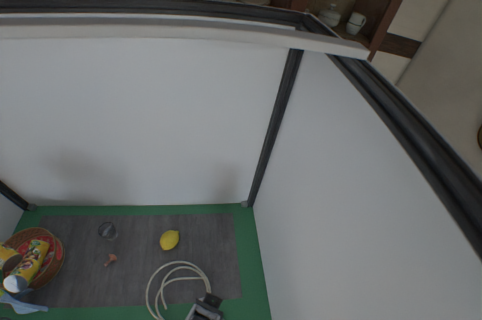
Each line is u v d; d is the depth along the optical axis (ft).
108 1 1.219
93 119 2.014
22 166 2.333
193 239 3.182
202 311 1.777
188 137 2.415
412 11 3.371
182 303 2.581
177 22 0.829
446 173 0.569
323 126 1.476
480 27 2.780
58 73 1.594
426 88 3.822
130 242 2.976
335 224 1.327
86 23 0.734
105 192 2.998
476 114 2.930
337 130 1.312
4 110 1.735
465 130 3.108
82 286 2.469
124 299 2.478
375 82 0.856
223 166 2.901
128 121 2.112
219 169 2.939
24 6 1.142
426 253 0.708
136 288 2.593
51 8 1.173
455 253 0.605
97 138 2.209
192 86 1.935
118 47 1.544
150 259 2.875
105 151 2.376
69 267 2.580
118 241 2.950
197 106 2.115
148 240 3.048
